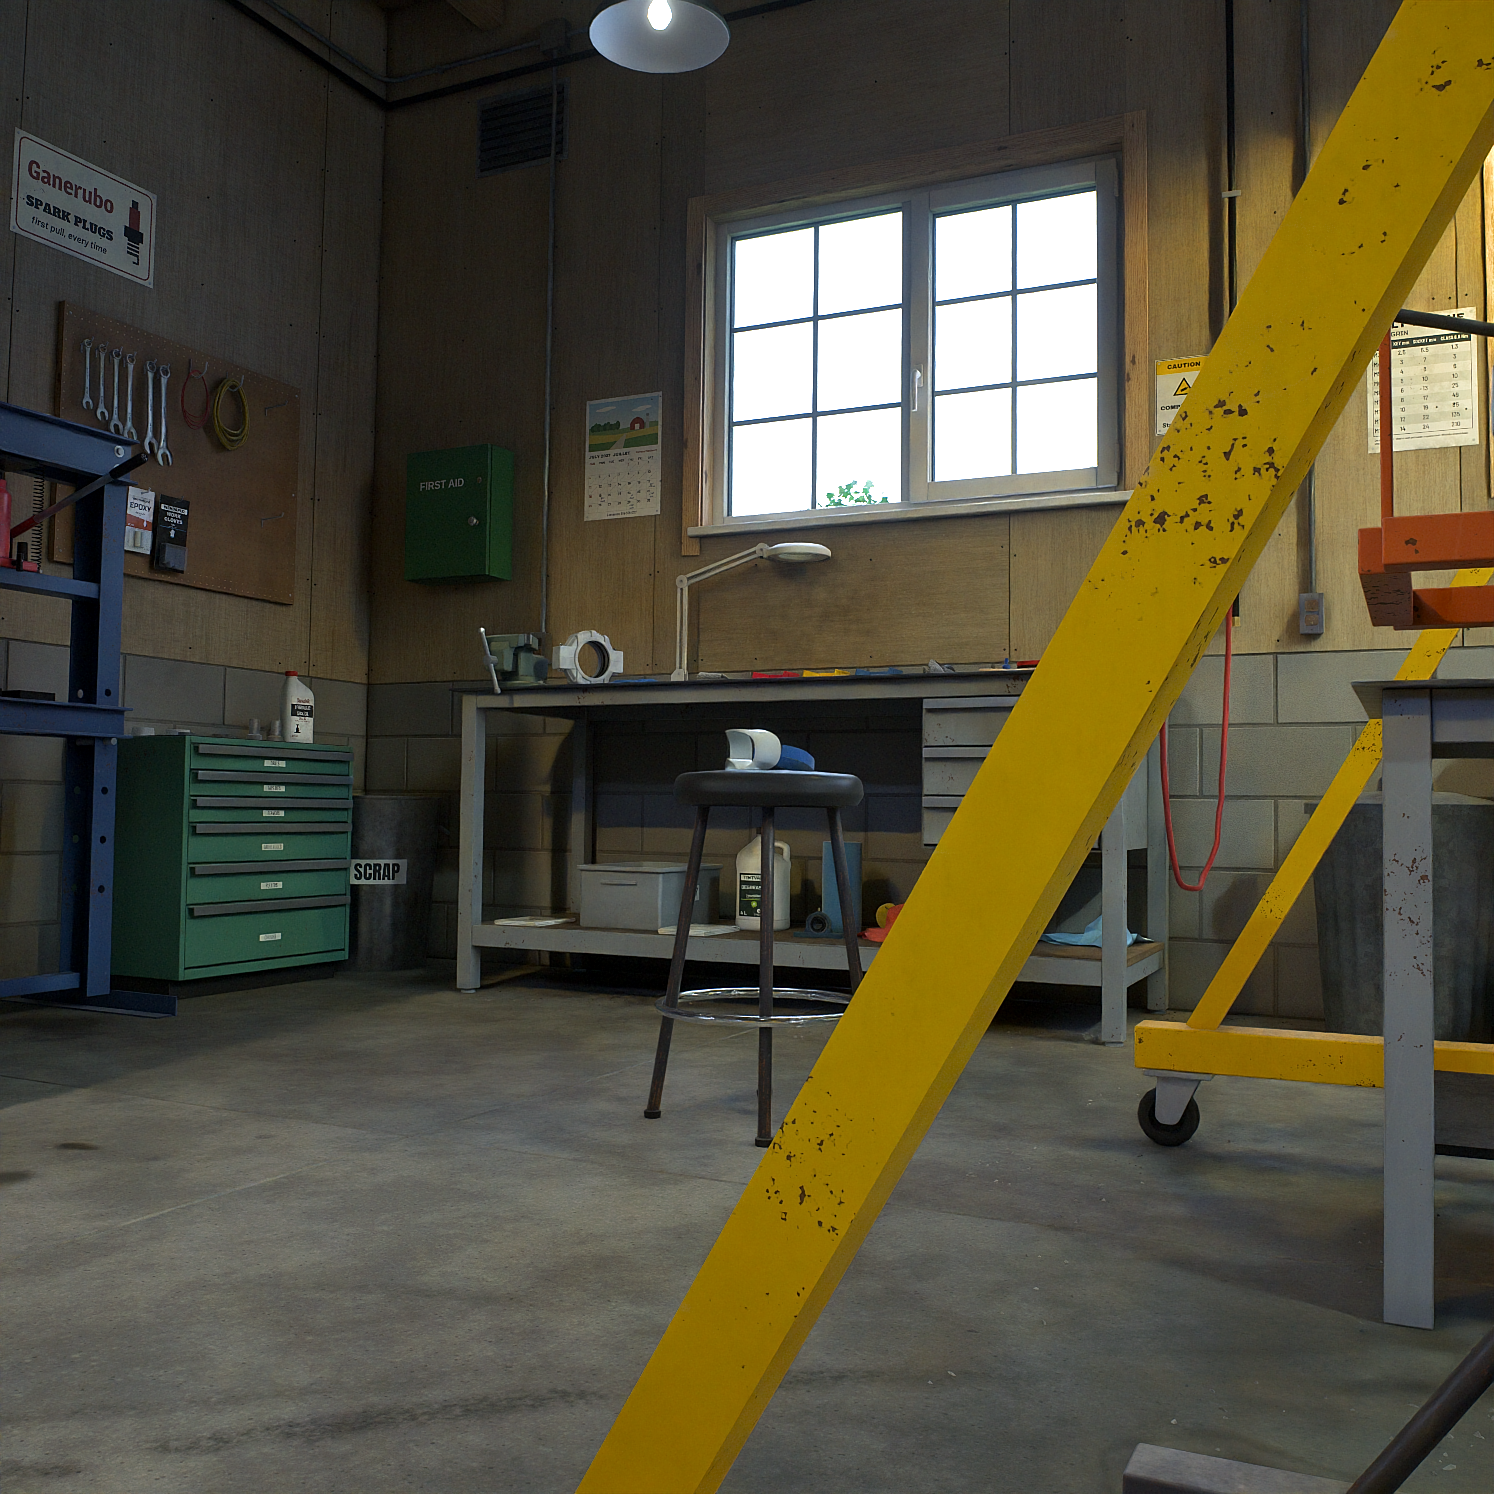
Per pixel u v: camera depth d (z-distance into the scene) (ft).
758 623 14.994
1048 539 13.679
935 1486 3.754
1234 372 1.660
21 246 12.975
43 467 11.802
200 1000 12.800
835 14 14.945
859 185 14.728
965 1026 1.767
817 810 14.595
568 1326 4.894
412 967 15.518
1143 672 1.690
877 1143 1.807
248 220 15.532
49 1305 4.992
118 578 12.321
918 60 14.507
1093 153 13.858
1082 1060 10.317
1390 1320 4.975
